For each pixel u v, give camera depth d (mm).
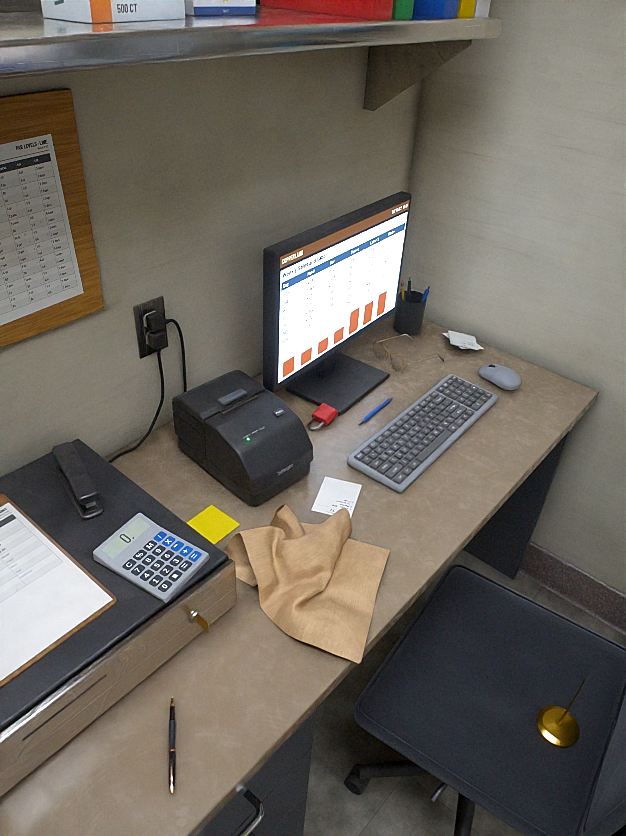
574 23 1287
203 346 1372
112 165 1019
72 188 972
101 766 797
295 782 1032
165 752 817
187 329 1312
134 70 975
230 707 872
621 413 1597
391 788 1486
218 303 1350
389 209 1403
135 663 856
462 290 1752
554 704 1186
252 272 1390
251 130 1212
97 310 1107
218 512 1172
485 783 1071
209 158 1164
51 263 999
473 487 1267
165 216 1145
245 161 1235
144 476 1241
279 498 1212
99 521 992
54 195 953
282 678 912
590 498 1766
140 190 1080
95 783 780
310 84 1277
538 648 1294
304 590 1007
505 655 1280
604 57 1279
